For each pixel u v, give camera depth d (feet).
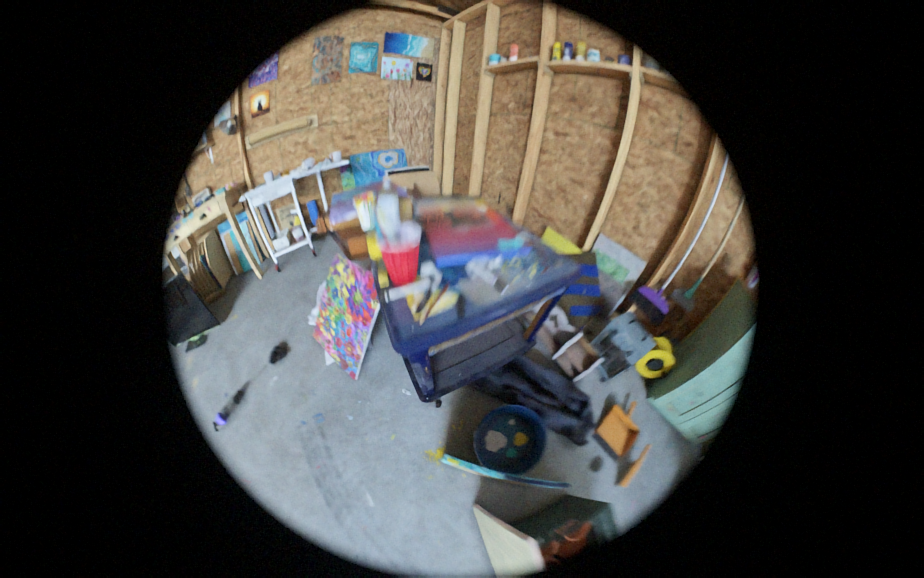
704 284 1.645
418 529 0.905
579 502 0.894
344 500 1.006
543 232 4.930
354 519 0.825
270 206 3.804
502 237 1.915
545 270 1.669
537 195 4.573
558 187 3.965
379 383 2.410
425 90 4.609
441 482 1.464
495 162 5.167
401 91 4.225
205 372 1.264
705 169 0.894
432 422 2.084
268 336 2.531
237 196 2.581
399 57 3.117
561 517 0.764
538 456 1.570
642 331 2.139
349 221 2.575
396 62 3.210
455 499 1.292
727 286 1.121
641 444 1.445
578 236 4.083
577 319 3.398
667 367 1.876
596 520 0.578
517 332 2.873
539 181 4.320
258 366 2.017
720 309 1.114
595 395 2.328
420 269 1.535
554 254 1.921
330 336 2.561
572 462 1.564
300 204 4.756
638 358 1.860
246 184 2.836
